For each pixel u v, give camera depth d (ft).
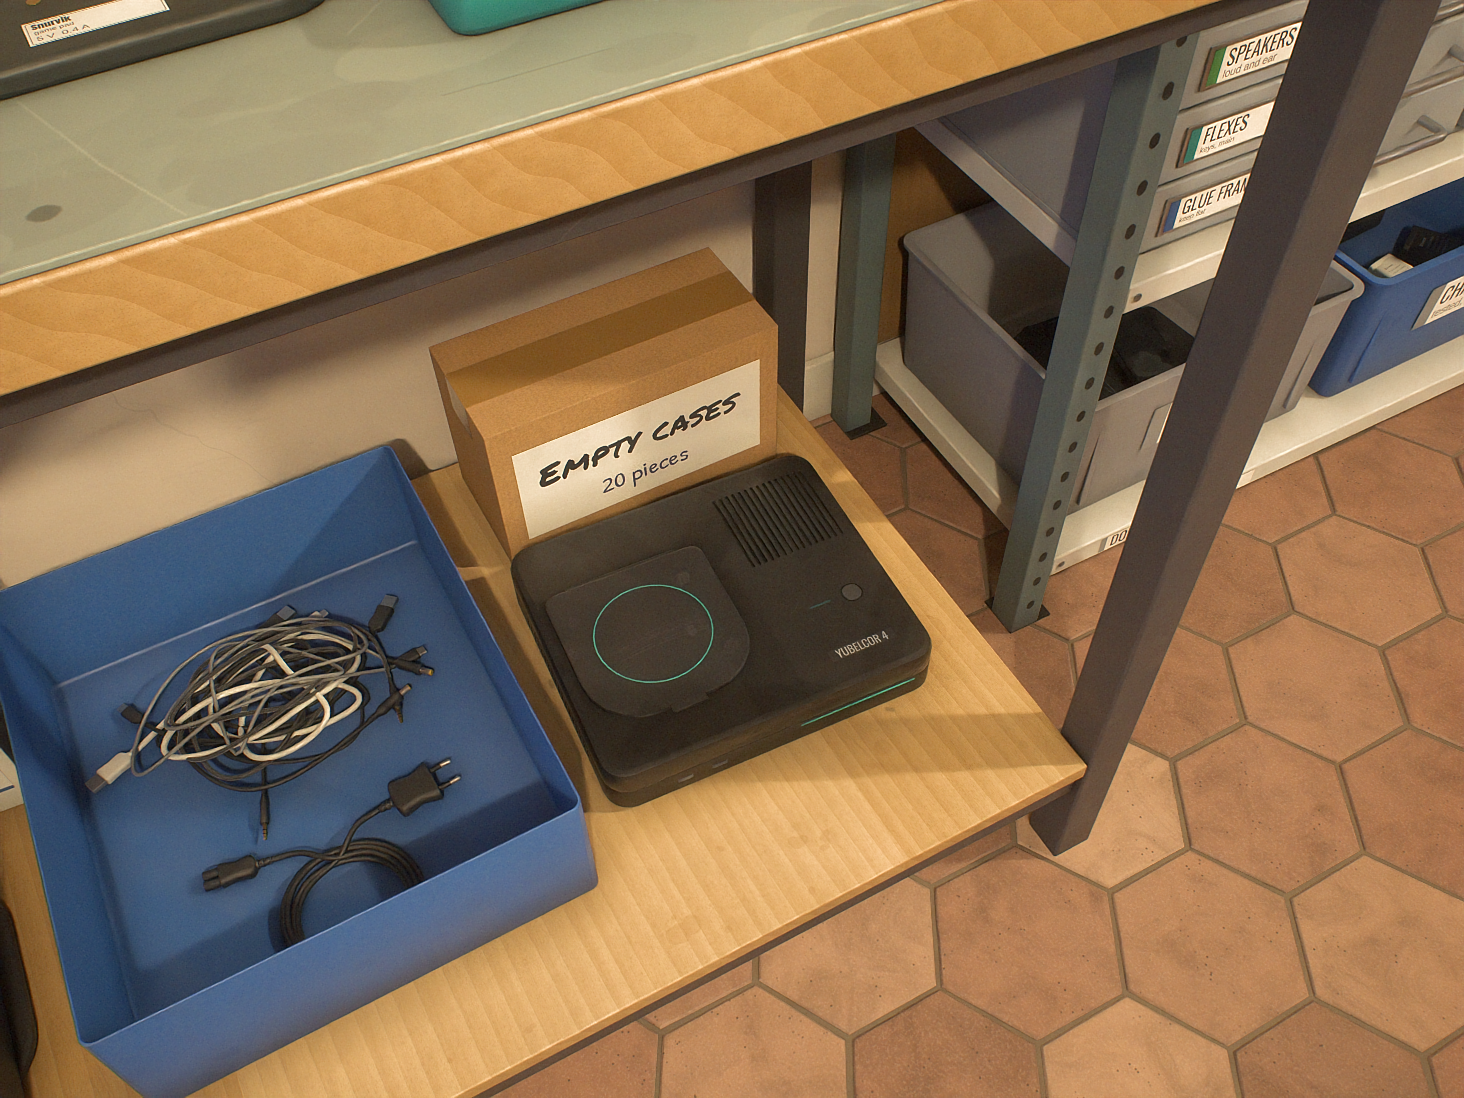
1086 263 3.267
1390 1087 3.460
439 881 2.848
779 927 3.193
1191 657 4.345
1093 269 3.250
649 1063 3.532
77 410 3.553
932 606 3.804
